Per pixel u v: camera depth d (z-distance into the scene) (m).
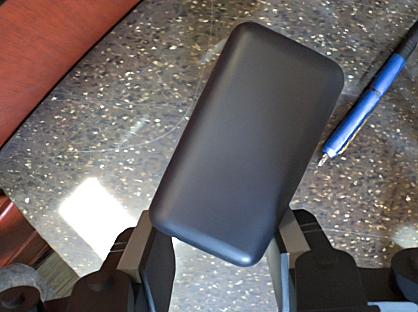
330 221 0.232
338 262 0.069
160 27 0.228
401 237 0.232
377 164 0.230
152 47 0.229
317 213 0.232
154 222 0.085
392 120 0.228
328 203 0.232
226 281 0.235
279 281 0.083
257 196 0.083
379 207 0.231
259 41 0.081
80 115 0.231
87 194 0.234
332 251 0.070
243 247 0.084
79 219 0.235
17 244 0.427
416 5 0.224
